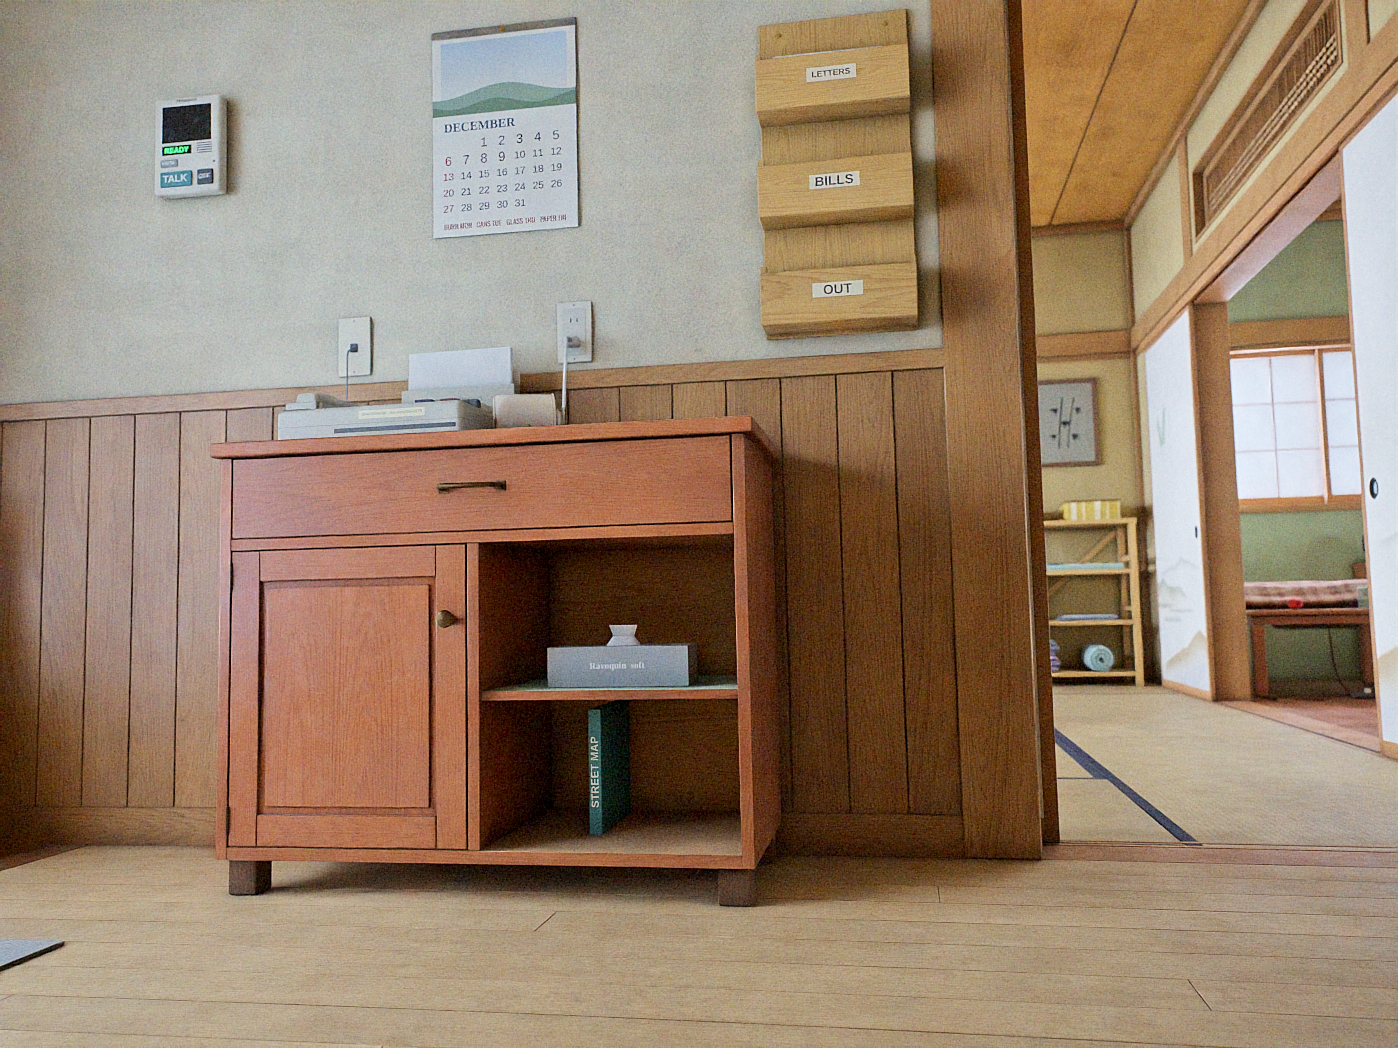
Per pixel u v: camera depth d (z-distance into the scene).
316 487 1.930
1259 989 1.357
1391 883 1.848
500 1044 1.230
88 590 2.446
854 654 2.140
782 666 2.163
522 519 1.859
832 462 2.175
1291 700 5.156
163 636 2.406
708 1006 1.331
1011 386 2.119
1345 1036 1.211
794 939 1.591
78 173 2.536
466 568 1.875
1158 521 6.052
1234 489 5.218
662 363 2.258
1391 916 1.658
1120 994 1.347
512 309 2.325
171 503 2.426
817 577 2.164
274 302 2.424
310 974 1.487
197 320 2.455
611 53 2.327
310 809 1.895
